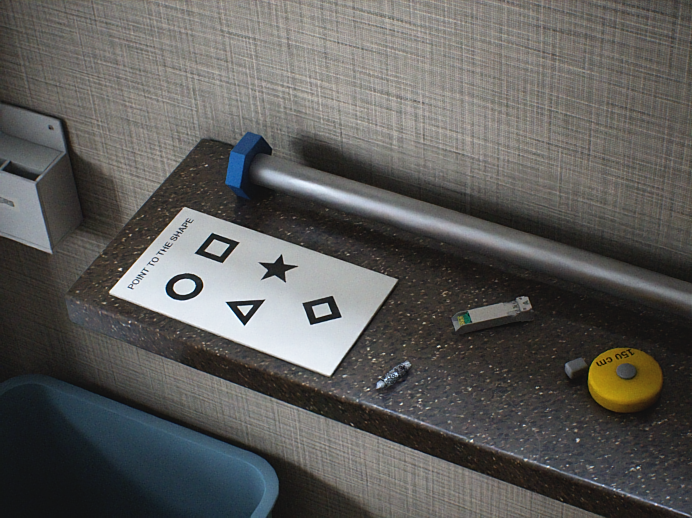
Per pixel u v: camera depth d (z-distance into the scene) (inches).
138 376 61.18
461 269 44.35
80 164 53.87
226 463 59.94
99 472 65.12
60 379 64.44
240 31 45.70
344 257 44.98
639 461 38.81
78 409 62.65
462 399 40.72
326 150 47.29
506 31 40.84
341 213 46.40
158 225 46.47
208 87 48.01
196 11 46.04
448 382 41.19
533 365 41.46
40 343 63.31
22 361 65.07
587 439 39.46
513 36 40.84
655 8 37.99
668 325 42.25
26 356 64.61
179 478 62.31
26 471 65.64
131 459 63.16
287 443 59.07
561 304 43.09
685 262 43.08
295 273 44.43
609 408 39.99
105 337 60.48
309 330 42.73
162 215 46.79
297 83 45.99
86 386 63.74
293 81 46.02
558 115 41.88
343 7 43.10
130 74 49.40
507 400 40.60
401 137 45.37
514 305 42.60
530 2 39.81
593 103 41.00
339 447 57.52
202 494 62.26
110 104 50.89
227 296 43.89
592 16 39.13
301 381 41.54
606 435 39.51
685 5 37.48
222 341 42.77
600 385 40.08
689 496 37.87
